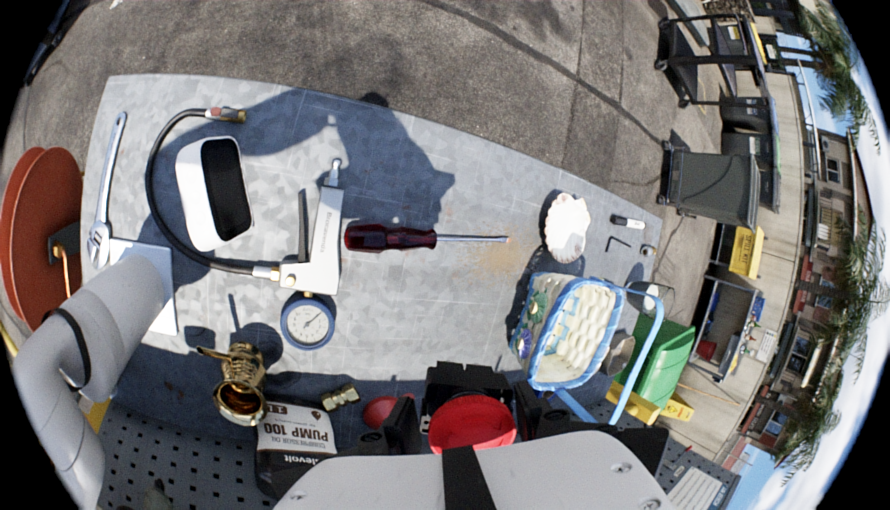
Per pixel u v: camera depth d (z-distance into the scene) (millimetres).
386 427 119
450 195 437
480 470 67
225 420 343
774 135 2022
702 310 3437
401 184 405
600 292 505
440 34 1211
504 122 1434
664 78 2040
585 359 508
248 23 848
